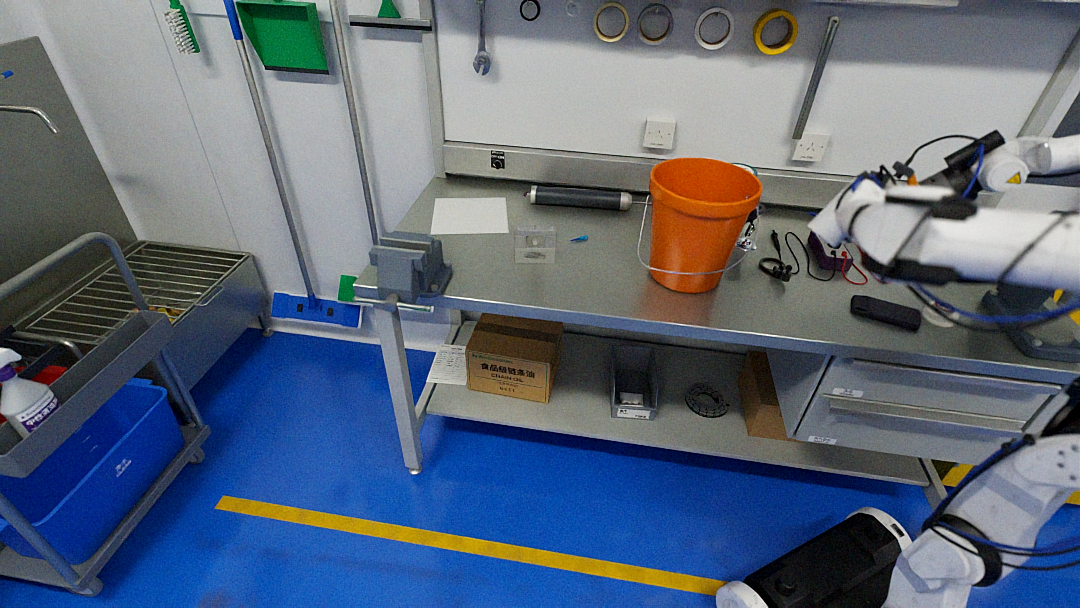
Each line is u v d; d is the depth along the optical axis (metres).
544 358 1.834
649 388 2.002
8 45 1.767
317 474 1.926
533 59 1.640
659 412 1.919
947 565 1.086
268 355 2.397
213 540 1.726
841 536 1.586
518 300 1.359
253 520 1.783
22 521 1.279
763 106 1.615
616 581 1.657
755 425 1.810
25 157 1.858
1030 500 0.946
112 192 2.197
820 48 1.470
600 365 2.100
